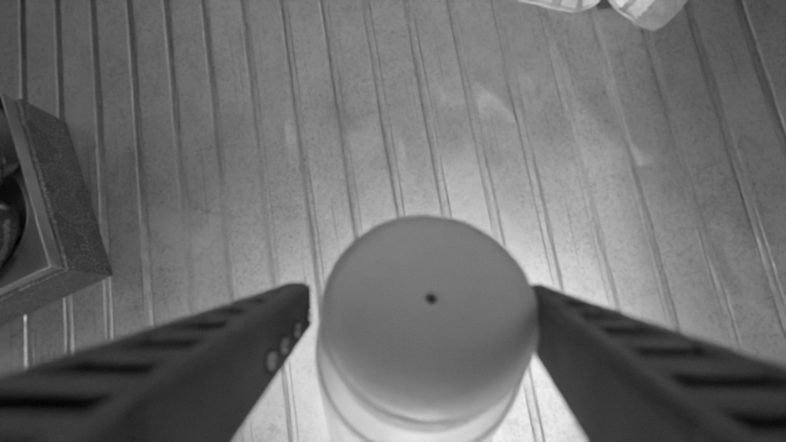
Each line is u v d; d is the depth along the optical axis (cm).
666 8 46.8
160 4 54.9
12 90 55.4
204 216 50.0
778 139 45.4
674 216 44.2
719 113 46.0
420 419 6.9
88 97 54.0
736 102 45.2
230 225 50.7
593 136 46.3
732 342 42.7
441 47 49.8
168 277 49.3
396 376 6.9
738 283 42.6
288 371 47.4
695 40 47.9
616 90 46.9
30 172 45.2
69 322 50.5
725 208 43.8
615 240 44.5
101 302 49.8
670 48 46.8
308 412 45.4
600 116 46.6
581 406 5.8
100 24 55.4
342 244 47.7
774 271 42.5
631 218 44.7
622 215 44.8
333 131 49.7
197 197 50.4
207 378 5.0
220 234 49.4
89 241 48.7
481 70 48.8
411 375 6.9
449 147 47.9
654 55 47.3
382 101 50.9
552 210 45.7
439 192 48.5
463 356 7.0
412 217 8.4
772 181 43.7
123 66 54.1
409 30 51.9
